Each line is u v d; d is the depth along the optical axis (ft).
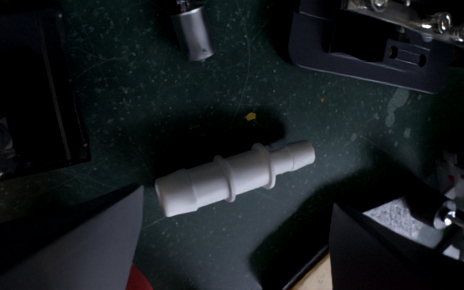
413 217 0.820
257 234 0.729
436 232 0.986
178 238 0.661
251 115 0.642
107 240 0.256
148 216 0.625
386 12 0.566
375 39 0.566
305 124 0.696
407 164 0.848
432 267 0.188
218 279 0.725
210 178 0.576
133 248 0.319
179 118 0.596
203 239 0.683
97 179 0.572
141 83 0.555
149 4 0.525
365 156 0.783
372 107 0.751
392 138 0.801
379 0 0.499
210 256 0.701
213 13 0.566
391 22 0.577
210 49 0.531
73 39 0.498
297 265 0.742
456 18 0.726
